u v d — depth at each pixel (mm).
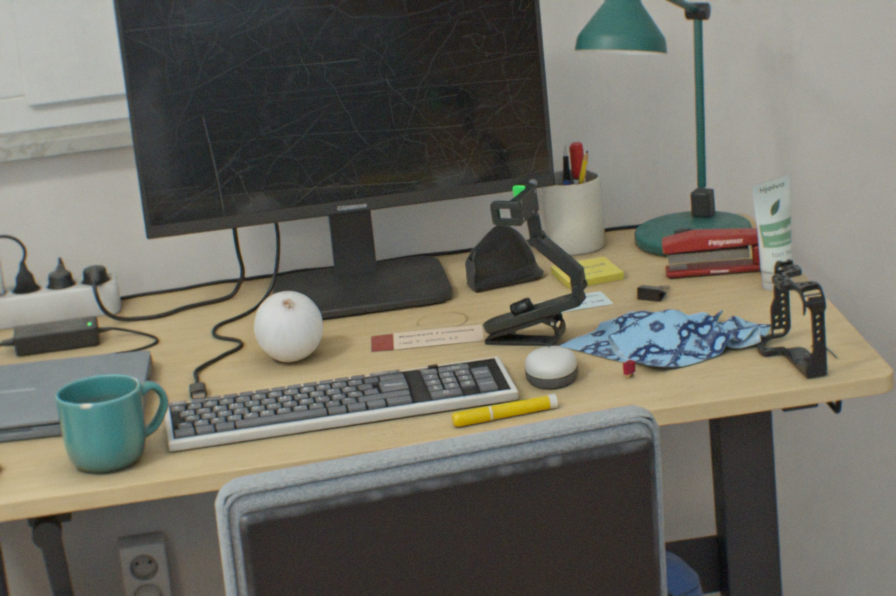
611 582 2386
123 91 3378
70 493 2738
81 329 3185
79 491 2740
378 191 3246
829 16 3479
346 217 3312
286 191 3227
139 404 2778
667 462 3649
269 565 2282
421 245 3491
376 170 3236
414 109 3219
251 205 3226
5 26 3341
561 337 3066
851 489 3707
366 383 2924
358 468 2304
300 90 3189
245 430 2829
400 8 3175
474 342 3078
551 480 2327
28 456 2854
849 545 3735
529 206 2980
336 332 3162
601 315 3129
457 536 2323
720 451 3222
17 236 3400
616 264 3316
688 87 3479
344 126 3212
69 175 3385
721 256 3230
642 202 3520
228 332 3201
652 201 3522
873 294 3617
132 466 2795
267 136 3201
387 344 3099
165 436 2873
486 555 2339
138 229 3422
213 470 2761
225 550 2300
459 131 3237
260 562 2279
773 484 3246
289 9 3154
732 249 3246
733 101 3495
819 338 2978
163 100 3166
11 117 3379
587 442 2353
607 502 2352
